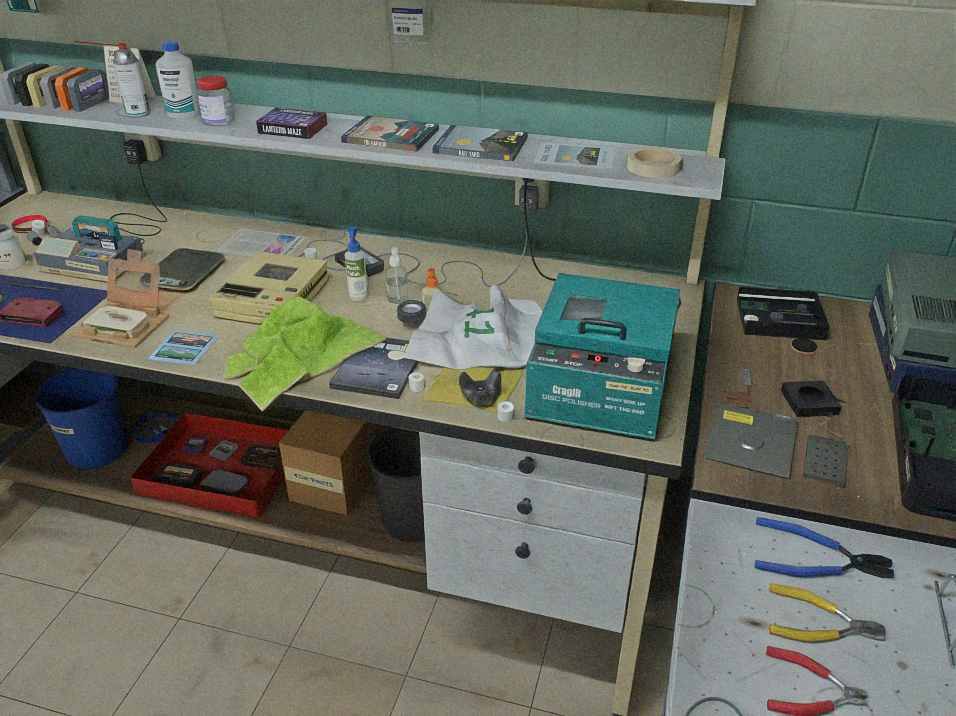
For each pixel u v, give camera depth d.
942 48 1.547
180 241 2.068
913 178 1.686
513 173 1.688
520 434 1.480
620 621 1.713
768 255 1.857
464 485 1.618
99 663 2.020
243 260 1.991
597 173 1.662
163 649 2.053
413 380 1.565
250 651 2.049
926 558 1.252
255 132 1.839
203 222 2.153
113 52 1.952
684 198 1.837
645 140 1.789
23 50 2.083
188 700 1.942
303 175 2.064
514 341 1.680
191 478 2.278
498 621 2.123
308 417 2.210
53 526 2.380
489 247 2.035
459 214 2.007
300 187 2.086
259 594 2.189
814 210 1.775
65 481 2.299
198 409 2.556
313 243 2.062
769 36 1.614
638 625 1.710
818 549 1.266
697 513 1.326
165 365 1.645
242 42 1.914
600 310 1.616
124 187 2.233
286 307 1.704
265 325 1.705
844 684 1.069
